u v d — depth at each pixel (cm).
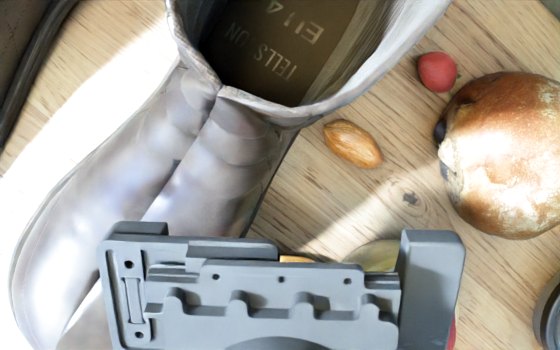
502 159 29.0
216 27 28.5
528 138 28.3
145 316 17.4
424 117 33.8
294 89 29.4
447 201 34.6
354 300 17.4
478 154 29.8
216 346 17.8
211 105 17.9
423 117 33.8
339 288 17.3
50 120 32.0
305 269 17.0
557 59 34.0
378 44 21.2
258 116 18.0
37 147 32.1
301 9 29.0
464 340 35.9
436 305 19.6
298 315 17.1
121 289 19.1
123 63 31.9
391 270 30.5
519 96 29.2
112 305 19.4
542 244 35.5
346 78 21.1
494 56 33.7
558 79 34.2
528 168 28.8
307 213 33.9
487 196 30.3
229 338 17.6
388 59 15.0
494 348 36.1
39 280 28.0
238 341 17.6
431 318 19.8
